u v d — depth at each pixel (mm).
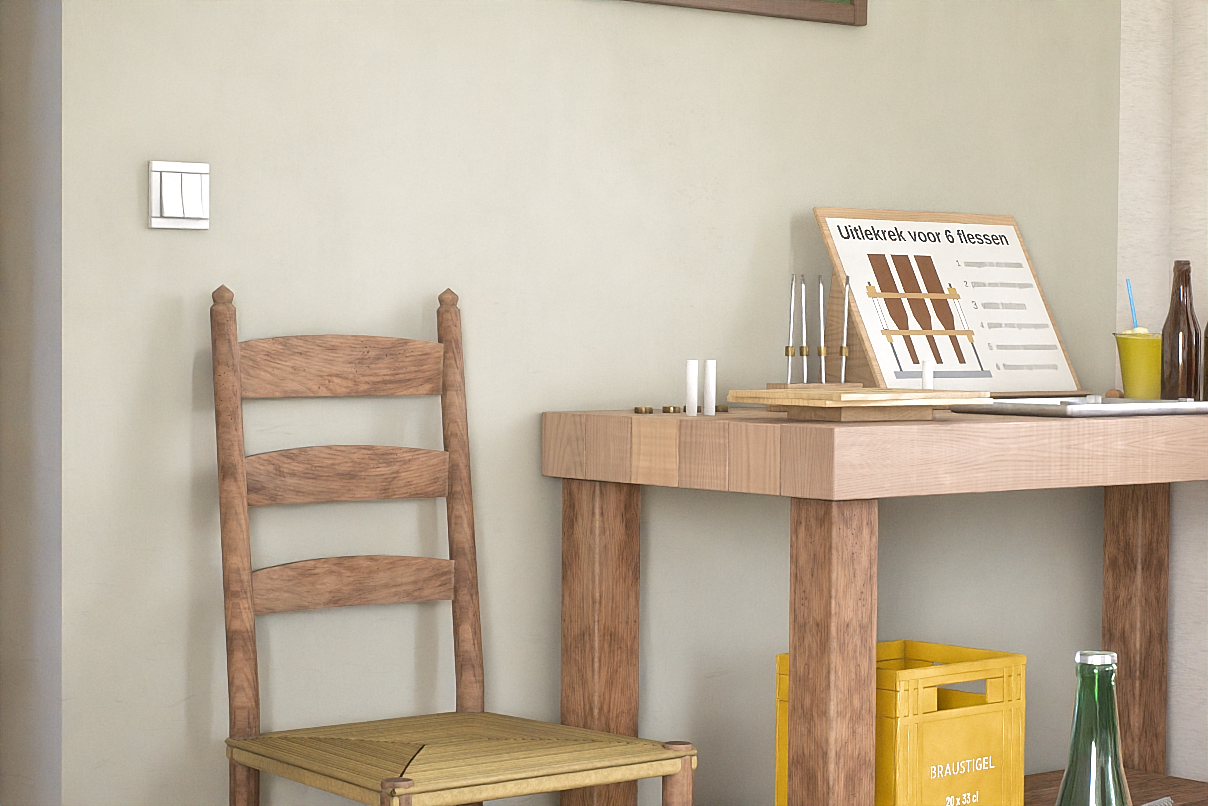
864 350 3802
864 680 3244
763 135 3880
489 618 3580
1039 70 4271
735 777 3887
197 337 3270
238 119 3297
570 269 3652
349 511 3426
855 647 3232
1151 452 3560
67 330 3153
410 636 3496
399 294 3466
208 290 3278
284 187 3345
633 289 3727
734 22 3835
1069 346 4342
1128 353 4080
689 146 3786
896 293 3895
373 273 3438
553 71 3620
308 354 3343
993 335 3987
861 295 3844
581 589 3584
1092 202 4368
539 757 3082
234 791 3216
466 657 3434
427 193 3489
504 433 3586
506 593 3598
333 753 3097
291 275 3356
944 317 3936
